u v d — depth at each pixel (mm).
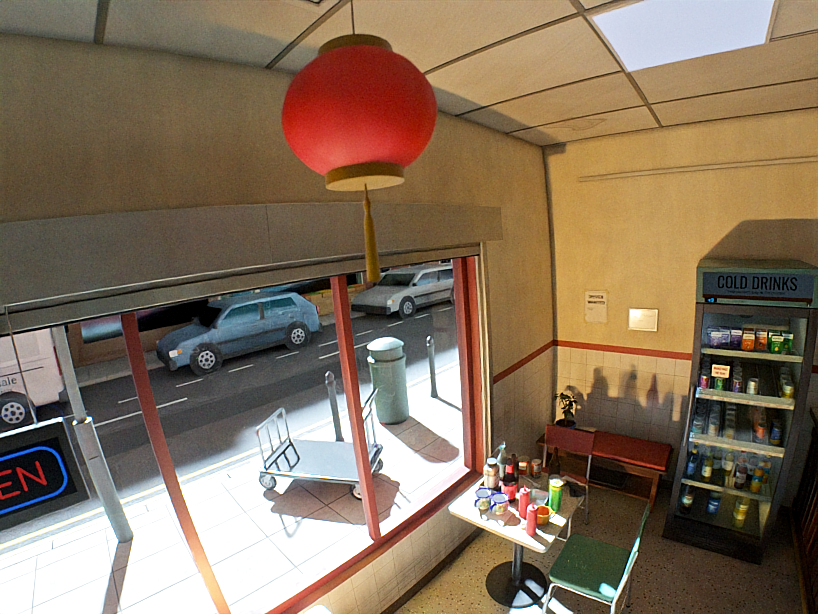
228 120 1198
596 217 2825
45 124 788
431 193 2004
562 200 2998
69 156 848
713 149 2107
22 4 608
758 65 1221
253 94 1253
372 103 522
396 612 1970
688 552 2013
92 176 903
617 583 1507
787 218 1863
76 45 808
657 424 2713
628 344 2814
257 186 1309
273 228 1192
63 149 833
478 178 2320
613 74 1485
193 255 1008
